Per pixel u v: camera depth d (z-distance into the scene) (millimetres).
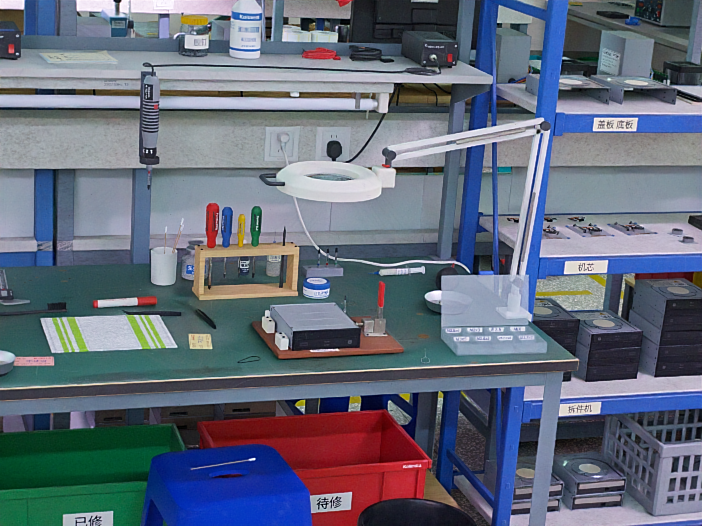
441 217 3730
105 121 3428
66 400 2820
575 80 3536
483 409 4271
